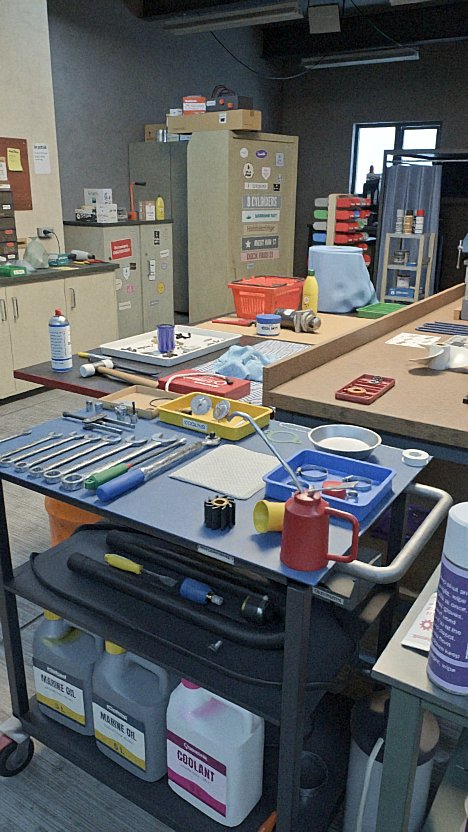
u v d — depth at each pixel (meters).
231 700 1.114
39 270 4.344
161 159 6.824
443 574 0.691
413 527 1.884
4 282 3.973
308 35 8.429
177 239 6.996
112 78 6.667
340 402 1.522
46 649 1.469
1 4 4.264
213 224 5.981
